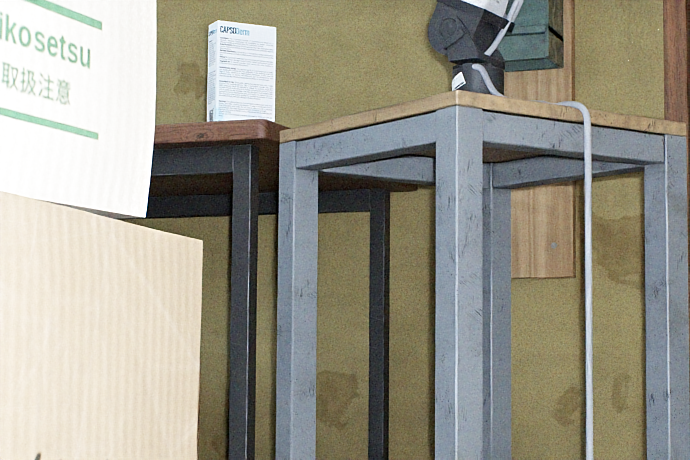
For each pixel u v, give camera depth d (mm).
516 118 1530
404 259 2369
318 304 2418
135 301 618
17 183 570
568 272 2244
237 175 1849
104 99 620
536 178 1838
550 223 2261
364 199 2323
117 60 631
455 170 1478
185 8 2561
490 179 1909
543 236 2263
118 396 602
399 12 2409
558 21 2247
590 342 1529
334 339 2402
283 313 1732
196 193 2411
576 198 2271
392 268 2375
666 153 1657
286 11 2487
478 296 1481
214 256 2498
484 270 1909
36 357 539
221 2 2535
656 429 1644
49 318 549
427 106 1523
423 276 2354
